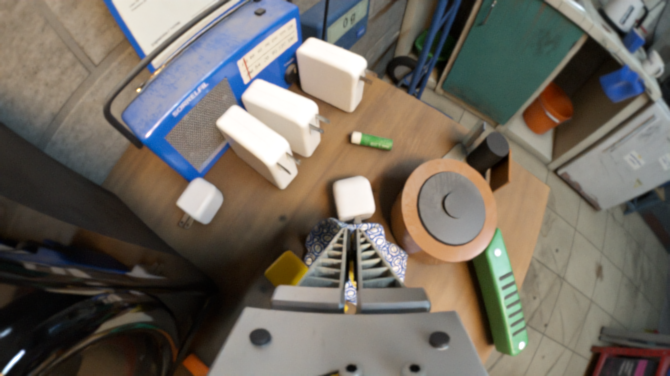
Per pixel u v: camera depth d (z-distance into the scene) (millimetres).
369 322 74
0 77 103
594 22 545
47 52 146
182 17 239
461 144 324
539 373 902
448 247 229
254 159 251
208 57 223
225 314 253
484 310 256
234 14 248
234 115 242
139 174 307
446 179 248
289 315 78
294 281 211
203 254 275
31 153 132
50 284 63
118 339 119
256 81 257
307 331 71
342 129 331
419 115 341
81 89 214
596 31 551
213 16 277
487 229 234
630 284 1021
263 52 259
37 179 113
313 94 340
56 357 55
